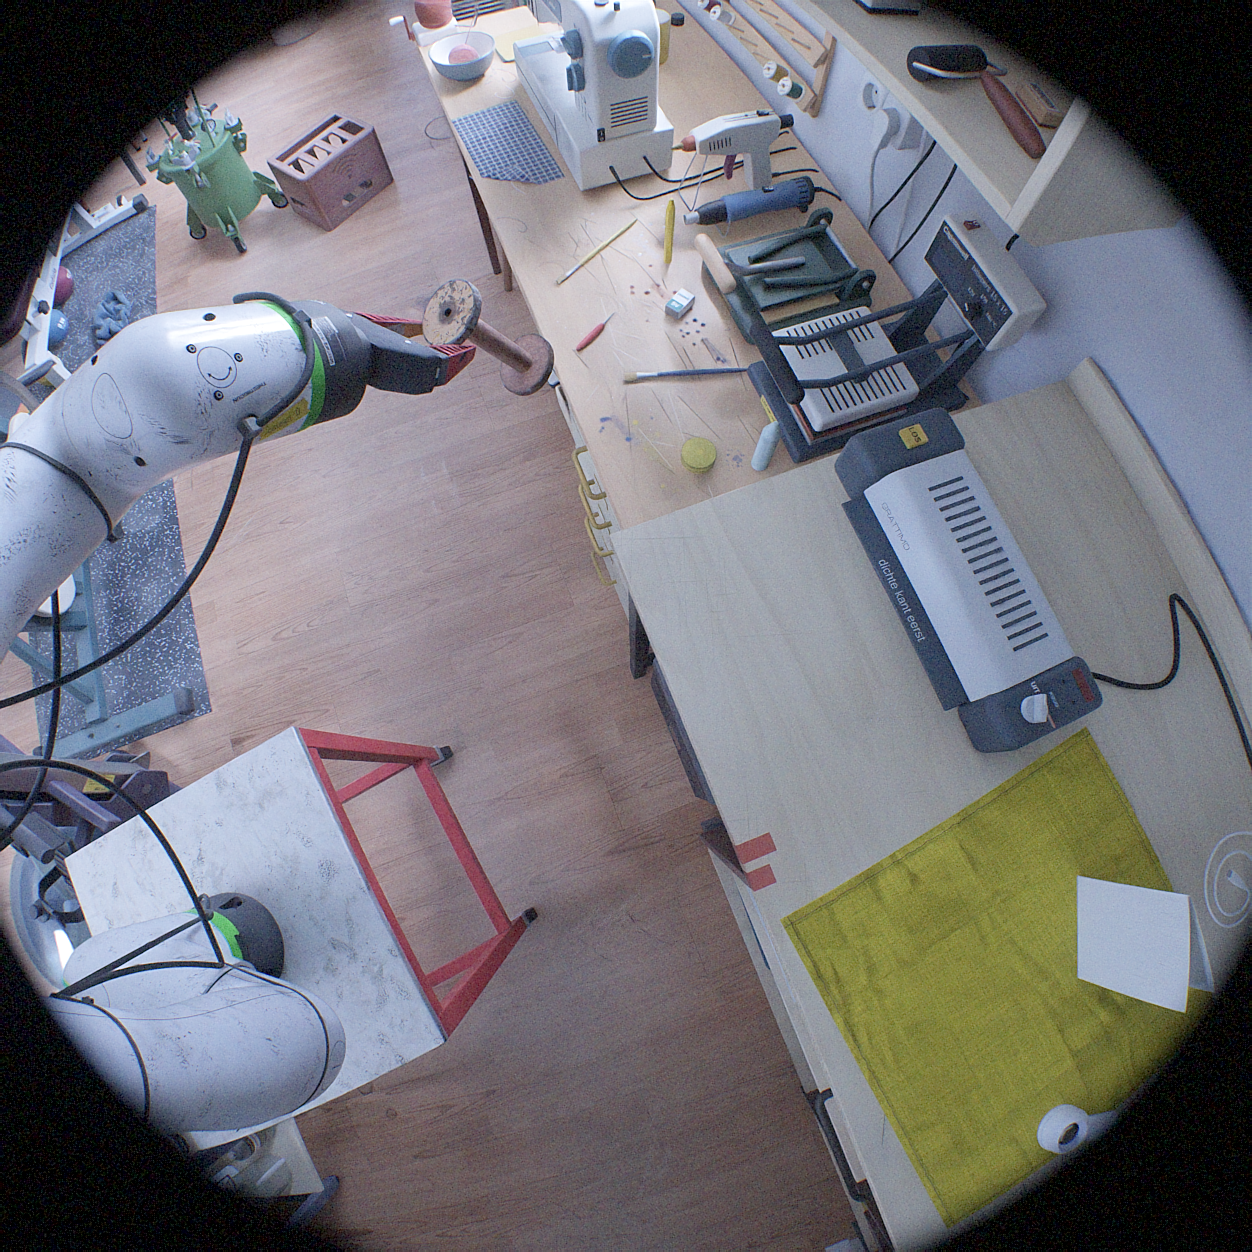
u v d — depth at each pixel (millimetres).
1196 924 423
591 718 1512
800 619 643
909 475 604
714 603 648
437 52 1058
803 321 896
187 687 1526
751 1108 1287
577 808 1459
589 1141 1271
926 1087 526
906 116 743
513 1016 1343
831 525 669
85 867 755
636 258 959
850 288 882
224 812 777
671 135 933
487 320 1809
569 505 1654
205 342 353
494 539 1631
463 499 1661
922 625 606
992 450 692
